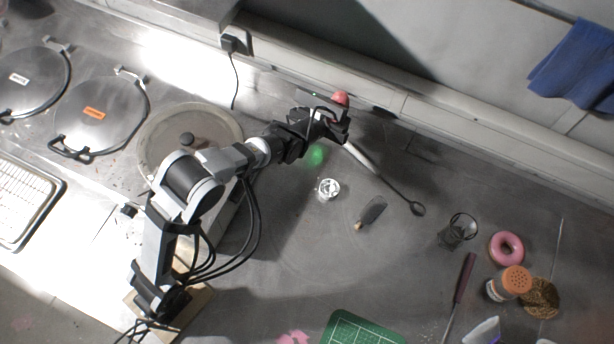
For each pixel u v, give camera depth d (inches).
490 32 29.72
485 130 35.80
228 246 40.33
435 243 41.32
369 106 42.95
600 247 41.79
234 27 38.17
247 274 39.28
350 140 45.84
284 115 46.84
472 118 35.29
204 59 47.13
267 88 46.73
